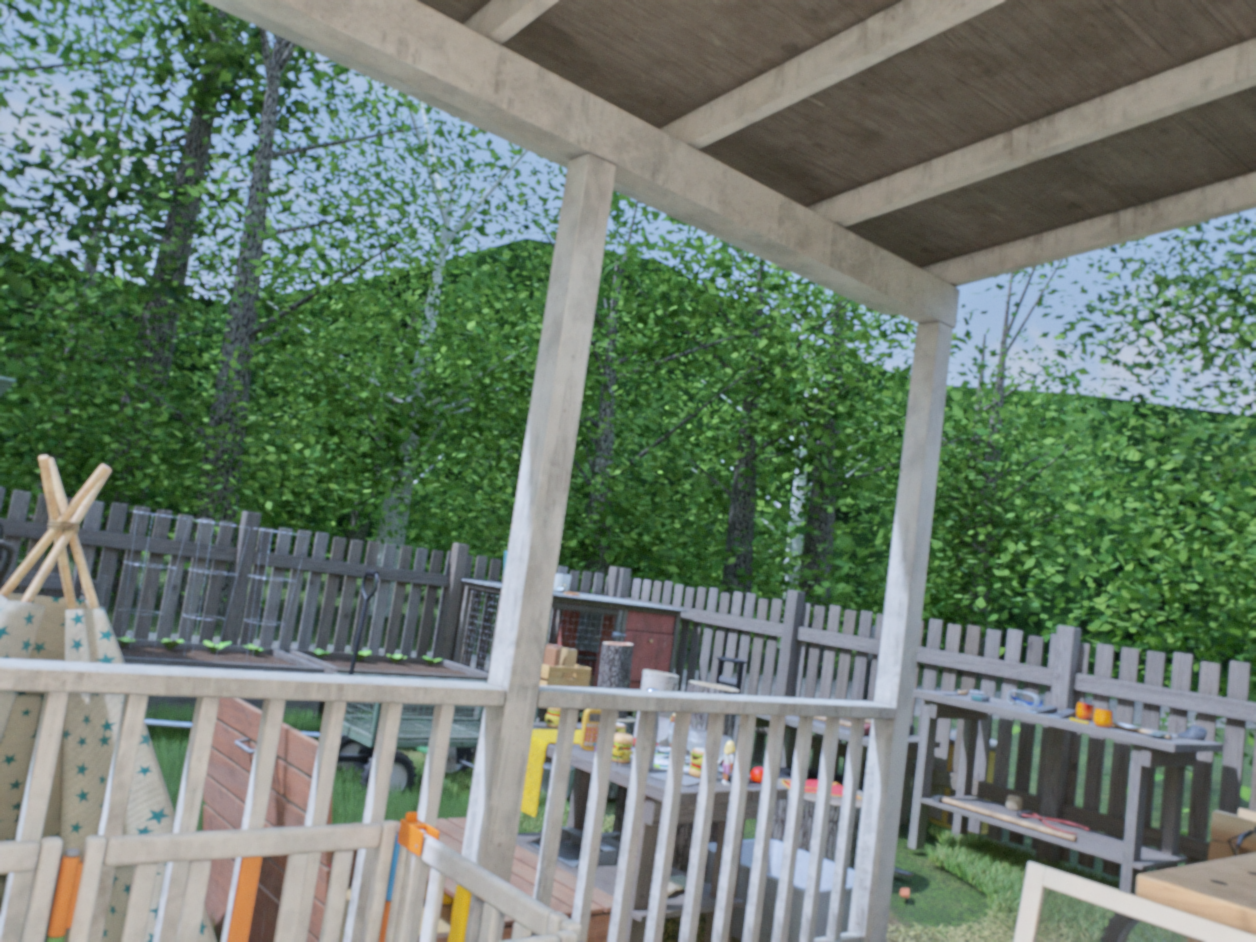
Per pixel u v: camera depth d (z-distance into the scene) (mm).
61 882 1659
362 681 2040
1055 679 5223
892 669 3224
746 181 2725
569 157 2433
